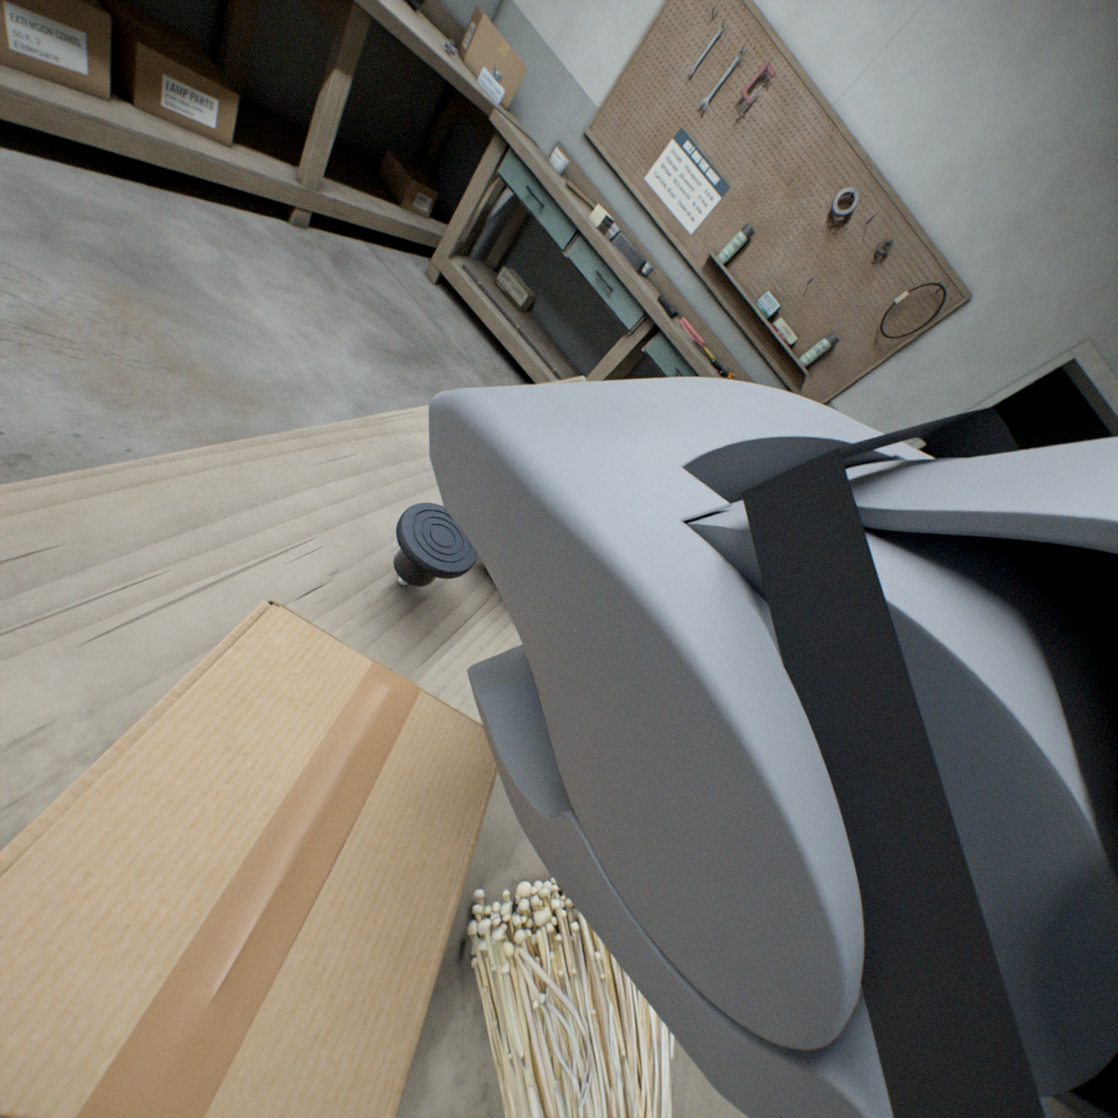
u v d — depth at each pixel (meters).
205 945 0.093
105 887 0.088
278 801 0.114
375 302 2.089
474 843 0.141
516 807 0.096
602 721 0.051
